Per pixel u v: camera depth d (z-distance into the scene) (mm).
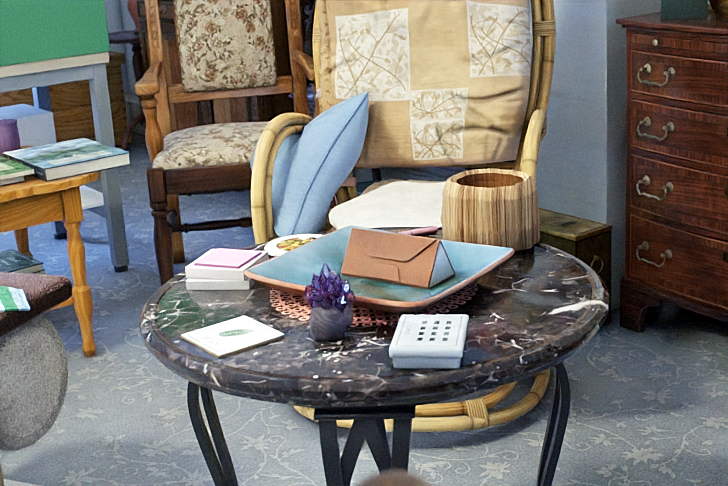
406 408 1482
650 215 2918
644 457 2396
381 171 4402
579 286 1665
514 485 2317
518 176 1877
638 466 2361
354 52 2753
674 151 2796
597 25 3000
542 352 1450
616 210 3141
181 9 3650
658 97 2811
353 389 1382
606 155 3075
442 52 2715
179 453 2536
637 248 2950
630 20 2827
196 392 1715
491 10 2666
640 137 2898
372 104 2763
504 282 1701
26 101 5271
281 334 1536
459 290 1679
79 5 3525
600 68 3024
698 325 3074
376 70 2753
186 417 2711
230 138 3415
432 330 1456
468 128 2713
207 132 3504
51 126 3789
